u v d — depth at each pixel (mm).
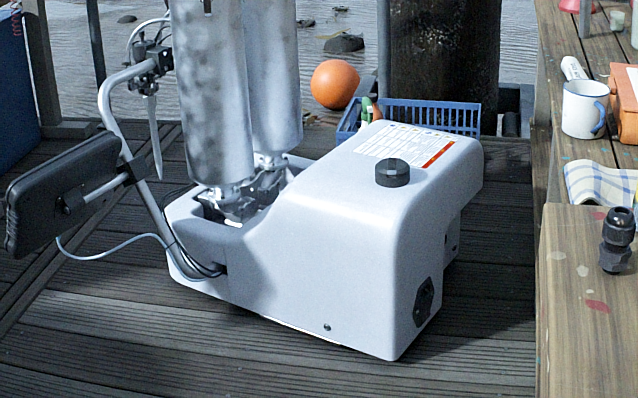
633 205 756
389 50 2394
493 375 1506
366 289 1474
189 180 2330
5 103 2402
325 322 1577
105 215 2163
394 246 1399
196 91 1567
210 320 1709
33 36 2505
